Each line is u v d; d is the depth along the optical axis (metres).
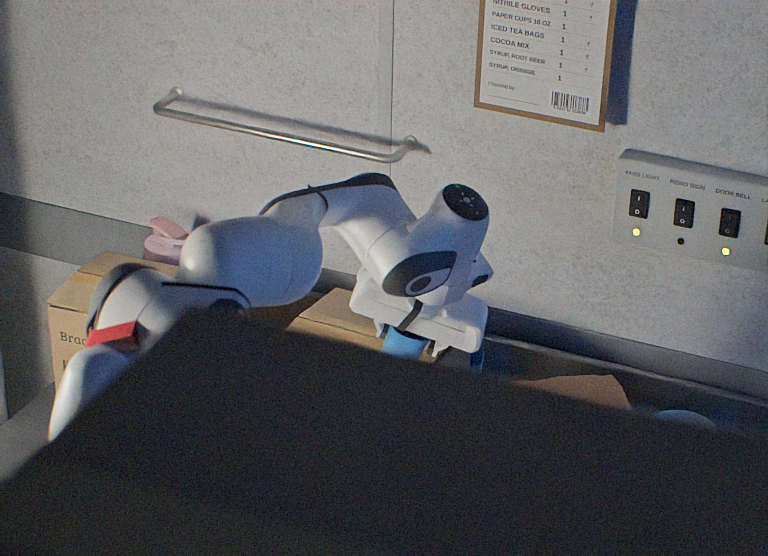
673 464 0.672
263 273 1.990
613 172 2.767
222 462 0.657
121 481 0.643
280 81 2.917
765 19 2.555
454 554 0.615
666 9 2.604
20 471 0.645
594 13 2.613
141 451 0.661
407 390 0.709
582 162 2.779
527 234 2.880
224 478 0.648
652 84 2.670
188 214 3.123
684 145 2.699
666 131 2.699
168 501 0.633
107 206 3.184
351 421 0.686
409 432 0.682
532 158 2.809
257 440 0.671
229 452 0.663
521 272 2.920
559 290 2.909
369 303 2.413
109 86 3.054
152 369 0.713
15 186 3.243
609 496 0.651
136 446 0.663
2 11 3.062
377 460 0.664
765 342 2.811
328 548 0.614
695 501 0.651
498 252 2.918
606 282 2.868
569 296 2.907
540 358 2.939
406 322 2.420
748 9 2.557
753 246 2.686
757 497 0.655
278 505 0.635
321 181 2.983
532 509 0.641
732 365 2.848
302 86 2.906
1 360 3.159
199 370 0.714
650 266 2.823
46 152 3.177
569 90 2.684
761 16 2.555
